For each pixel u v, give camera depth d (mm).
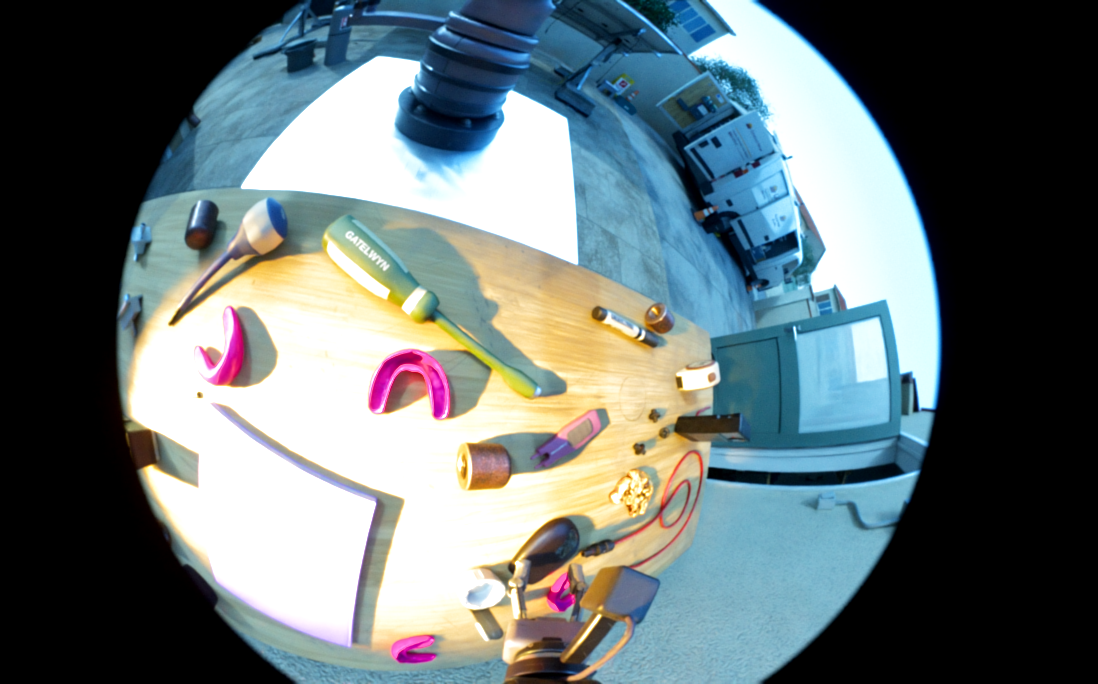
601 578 72
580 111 1934
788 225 2537
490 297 223
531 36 156
